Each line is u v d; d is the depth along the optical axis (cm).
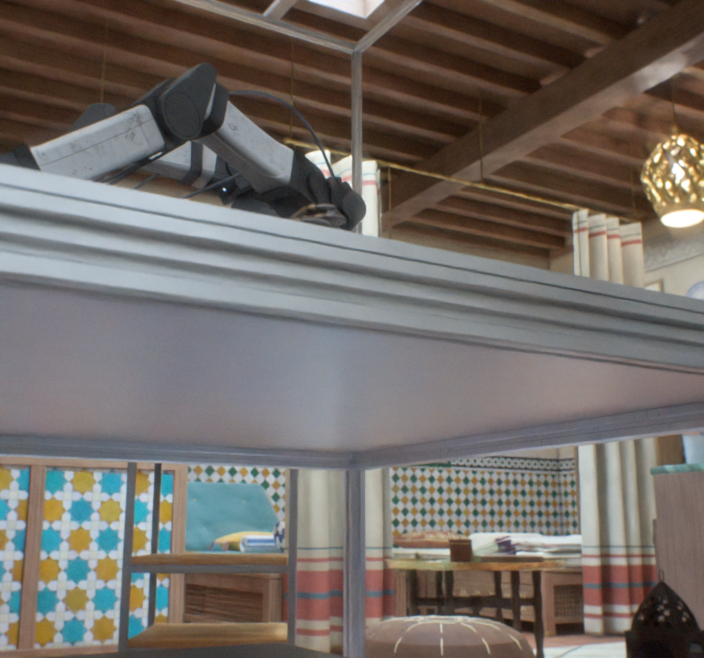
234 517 569.3
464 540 281.6
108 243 55.7
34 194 52.9
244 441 180.5
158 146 106.9
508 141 531.4
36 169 93.2
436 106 534.2
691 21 421.2
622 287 76.7
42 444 172.8
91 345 89.9
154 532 298.6
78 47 490.5
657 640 253.8
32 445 172.4
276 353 93.7
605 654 416.1
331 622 422.5
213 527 554.4
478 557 311.5
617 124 558.3
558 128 511.5
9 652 350.3
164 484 393.7
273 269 61.2
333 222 67.1
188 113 109.5
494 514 732.9
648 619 257.2
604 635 502.4
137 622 377.2
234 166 123.1
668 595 258.8
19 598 356.6
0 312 76.7
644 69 446.8
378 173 478.0
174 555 266.1
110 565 376.1
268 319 63.2
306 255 61.6
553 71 515.0
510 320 72.2
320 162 451.0
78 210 54.1
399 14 215.7
